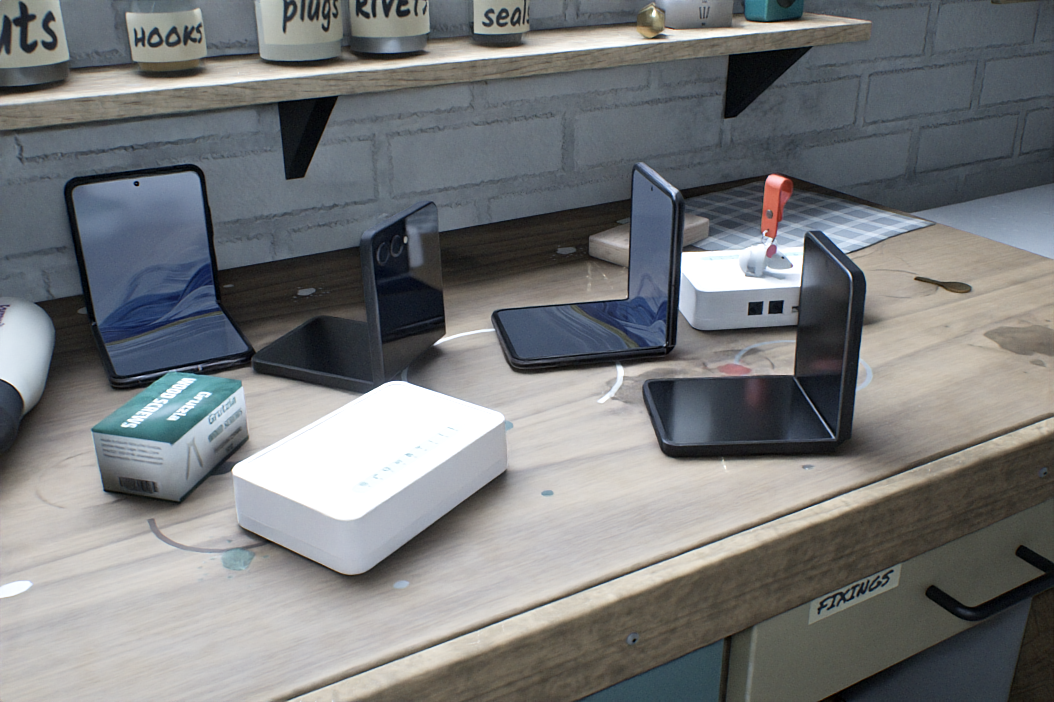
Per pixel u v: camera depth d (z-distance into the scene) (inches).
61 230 37.59
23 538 24.08
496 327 34.41
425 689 20.01
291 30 34.88
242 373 32.12
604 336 33.49
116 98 31.43
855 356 26.21
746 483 26.04
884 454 27.30
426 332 32.30
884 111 56.35
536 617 21.36
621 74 47.12
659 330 33.27
